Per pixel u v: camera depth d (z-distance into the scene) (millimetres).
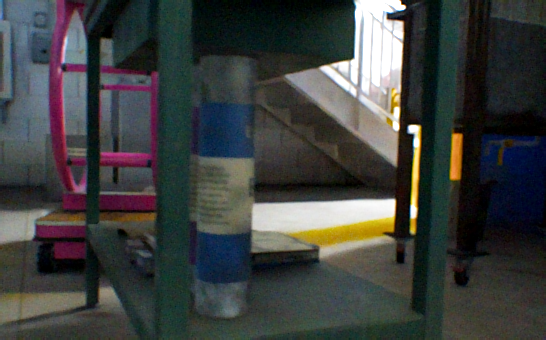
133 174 4012
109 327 1374
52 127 1833
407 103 2159
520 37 1895
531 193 2840
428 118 784
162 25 616
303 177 5790
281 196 4672
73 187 2039
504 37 1866
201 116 753
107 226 1477
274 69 1205
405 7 2058
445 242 795
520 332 1427
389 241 2690
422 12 2078
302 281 963
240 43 936
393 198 4786
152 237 1069
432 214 782
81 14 2228
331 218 3432
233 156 738
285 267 1065
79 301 1580
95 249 1297
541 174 2784
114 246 1216
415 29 2117
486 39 1827
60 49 1826
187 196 633
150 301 820
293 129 5612
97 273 1521
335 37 1010
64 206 2063
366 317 775
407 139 2173
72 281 1791
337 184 5967
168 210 626
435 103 771
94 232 1381
